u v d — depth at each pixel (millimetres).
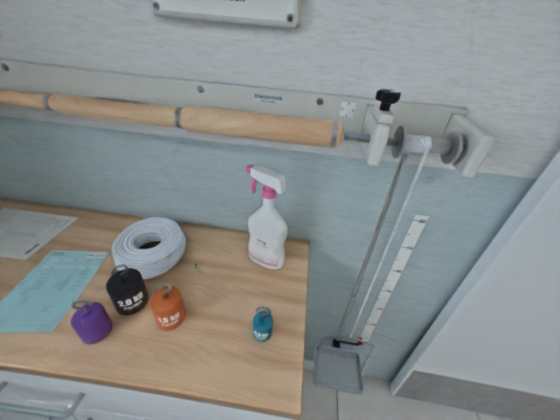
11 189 831
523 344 836
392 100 428
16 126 700
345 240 773
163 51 550
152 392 463
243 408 452
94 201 815
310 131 469
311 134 470
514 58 482
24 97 516
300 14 485
